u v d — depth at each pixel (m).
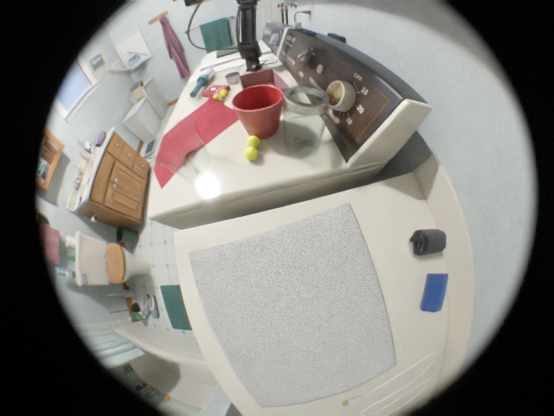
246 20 0.280
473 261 0.128
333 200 0.287
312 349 0.175
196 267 0.235
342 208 0.275
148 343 0.427
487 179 0.103
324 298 0.216
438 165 0.222
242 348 0.175
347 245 0.250
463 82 0.085
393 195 0.288
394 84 0.158
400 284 0.215
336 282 0.226
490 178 0.095
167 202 0.276
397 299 0.203
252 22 0.290
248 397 0.110
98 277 0.441
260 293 0.222
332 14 0.291
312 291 0.222
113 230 0.922
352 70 0.212
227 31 1.162
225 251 0.249
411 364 0.111
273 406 0.094
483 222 0.116
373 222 0.268
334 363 0.156
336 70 0.251
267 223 0.273
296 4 0.418
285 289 0.225
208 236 0.264
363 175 0.358
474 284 0.106
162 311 0.825
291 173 0.294
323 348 0.174
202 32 1.027
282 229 0.263
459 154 0.165
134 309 0.708
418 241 0.218
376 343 0.164
